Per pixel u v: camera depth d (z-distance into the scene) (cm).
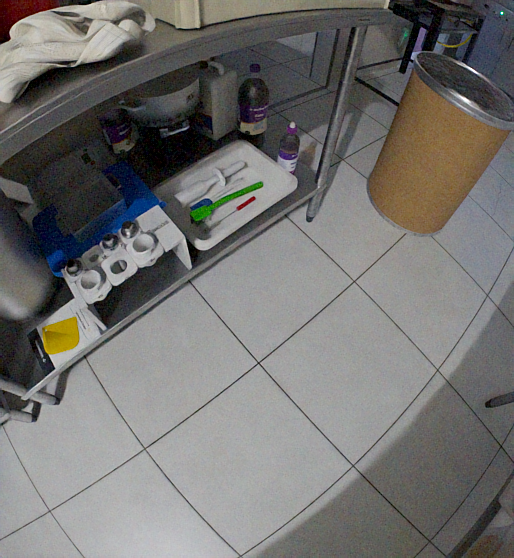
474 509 78.4
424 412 96.6
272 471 88.2
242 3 37.6
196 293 113.4
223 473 87.4
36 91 30.9
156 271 91.8
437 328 110.5
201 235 97.2
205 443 91.4
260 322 109.7
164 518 79.3
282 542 77.4
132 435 90.8
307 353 105.5
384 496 83.9
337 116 82.7
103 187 88.8
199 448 90.6
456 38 223.3
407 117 95.3
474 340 108.5
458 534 74.4
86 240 80.7
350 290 116.2
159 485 84.3
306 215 125.7
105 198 86.9
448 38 214.7
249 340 106.8
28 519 71.7
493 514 60.7
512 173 158.5
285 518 81.2
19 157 89.2
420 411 96.8
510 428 91.8
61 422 90.1
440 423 94.6
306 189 107.5
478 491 81.6
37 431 87.5
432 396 99.1
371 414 96.7
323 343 107.1
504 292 118.7
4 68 26.5
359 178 141.5
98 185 89.1
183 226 89.8
